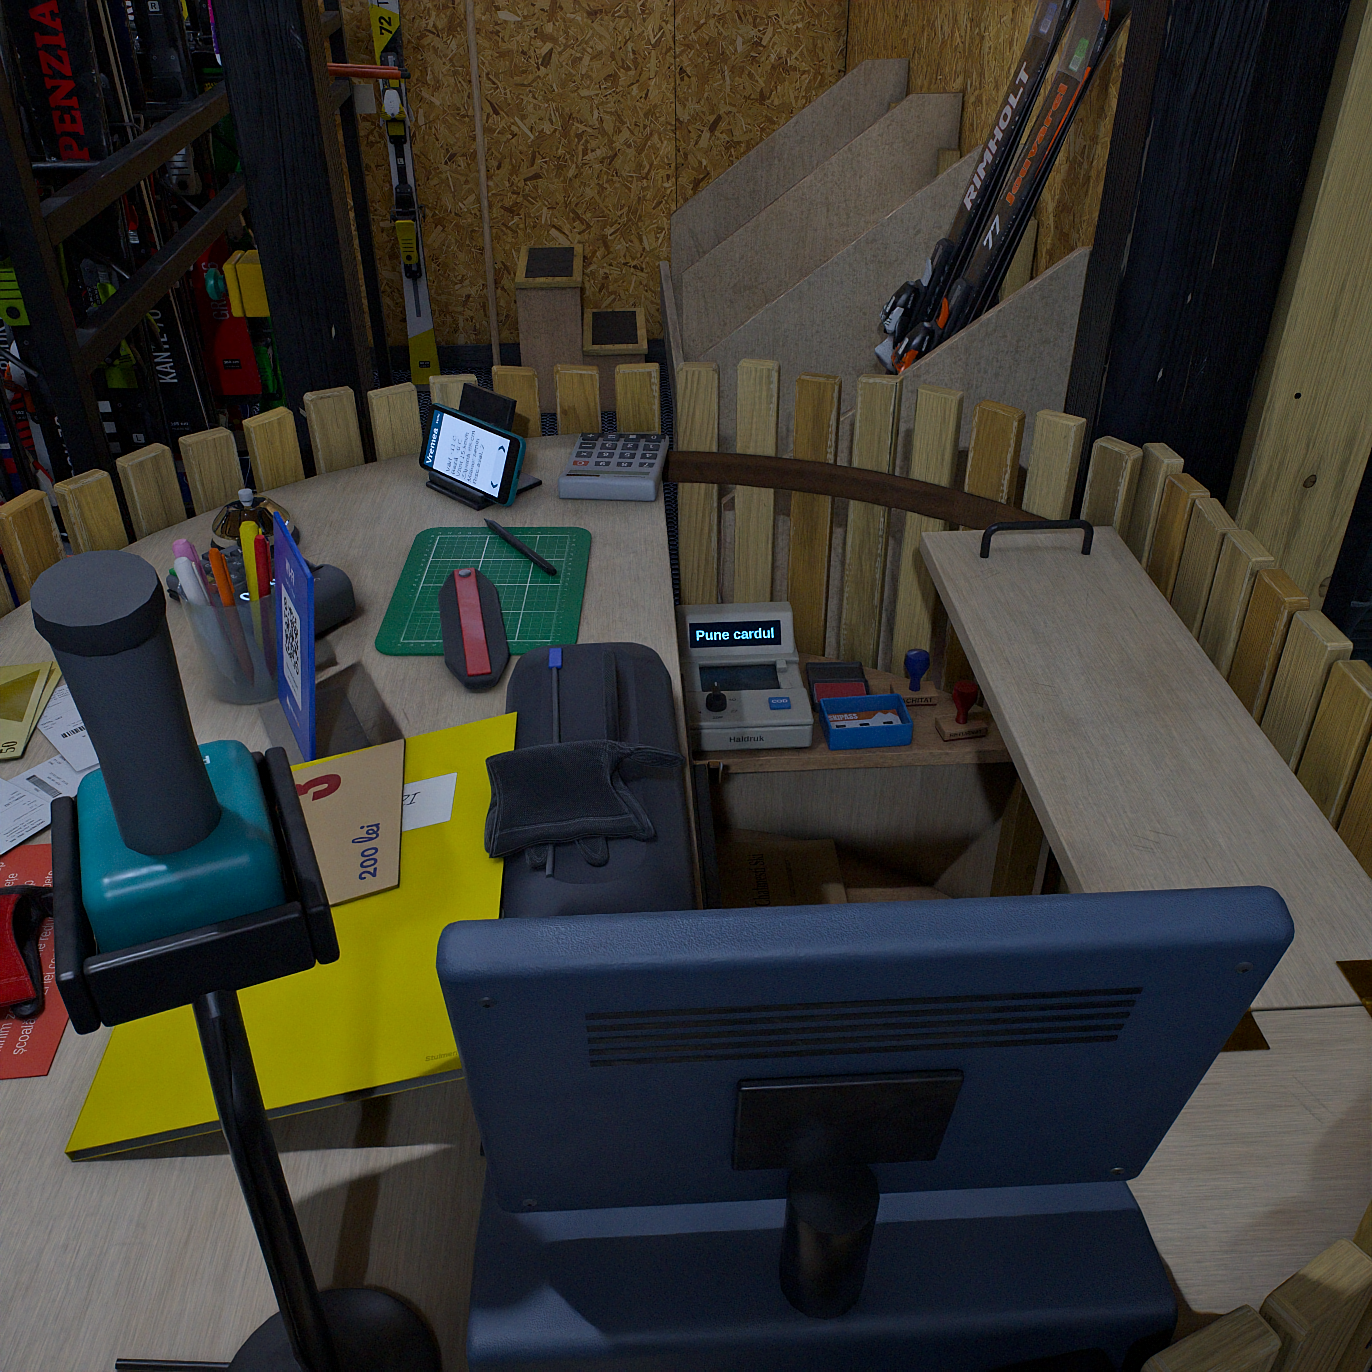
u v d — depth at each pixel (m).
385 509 1.347
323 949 0.480
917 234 2.335
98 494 1.242
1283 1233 0.649
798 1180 0.504
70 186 1.771
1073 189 2.135
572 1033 0.418
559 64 4.101
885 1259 0.558
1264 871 0.872
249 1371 0.584
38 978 0.789
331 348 1.646
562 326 4.106
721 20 4.057
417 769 0.894
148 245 2.206
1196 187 1.584
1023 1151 0.508
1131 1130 0.499
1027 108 1.965
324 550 1.271
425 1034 0.688
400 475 1.417
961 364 1.872
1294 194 1.644
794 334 2.426
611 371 4.198
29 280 1.628
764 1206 0.583
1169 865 0.878
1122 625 1.141
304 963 0.480
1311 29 1.537
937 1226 0.570
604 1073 0.440
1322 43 1.546
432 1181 0.677
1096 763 0.974
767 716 1.438
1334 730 0.956
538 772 0.818
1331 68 1.563
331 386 1.674
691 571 1.620
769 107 4.206
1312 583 1.924
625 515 1.331
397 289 4.467
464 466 1.362
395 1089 0.673
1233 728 1.010
